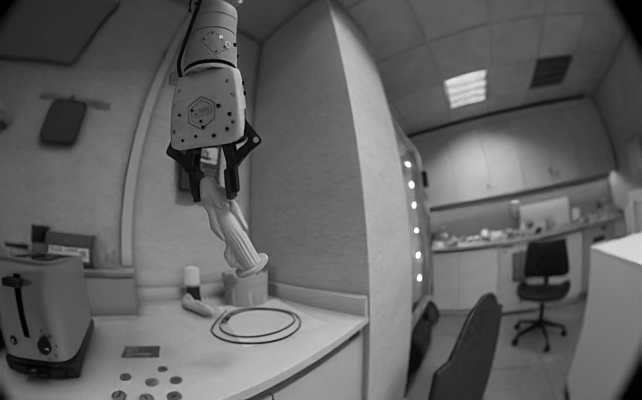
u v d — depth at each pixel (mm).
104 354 184
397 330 693
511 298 1417
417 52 1258
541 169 1440
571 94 882
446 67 1355
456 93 1696
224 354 321
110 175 512
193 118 207
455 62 1265
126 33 484
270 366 295
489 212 2160
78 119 374
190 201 772
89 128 432
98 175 472
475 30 861
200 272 754
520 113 1607
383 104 987
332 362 408
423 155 2615
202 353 310
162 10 610
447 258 2056
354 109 651
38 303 78
